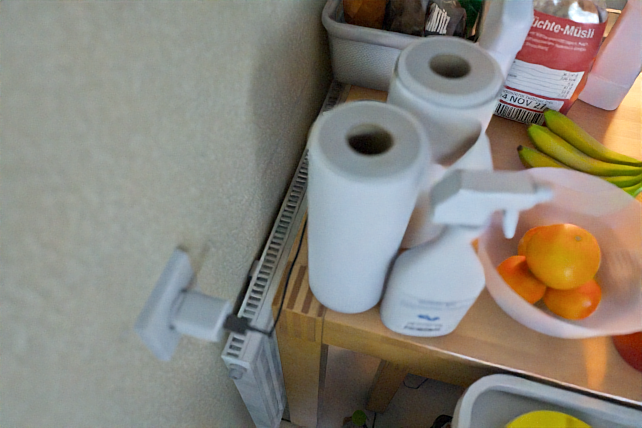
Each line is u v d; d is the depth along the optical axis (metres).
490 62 0.464
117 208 0.326
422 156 0.389
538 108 0.747
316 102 0.914
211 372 0.642
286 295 0.596
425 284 0.461
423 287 0.464
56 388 0.306
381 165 0.381
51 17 0.231
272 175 0.716
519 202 0.359
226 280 0.612
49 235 0.266
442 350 0.558
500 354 0.556
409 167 0.381
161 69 0.340
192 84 0.392
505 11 0.578
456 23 0.701
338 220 0.421
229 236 0.582
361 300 0.551
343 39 0.757
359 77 0.819
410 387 1.192
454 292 0.465
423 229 0.604
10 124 0.222
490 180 0.361
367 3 0.804
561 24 0.644
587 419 0.542
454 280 0.454
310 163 0.400
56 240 0.272
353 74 0.817
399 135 0.402
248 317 0.654
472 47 0.478
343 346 0.640
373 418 1.215
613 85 0.769
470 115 0.441
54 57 0.239
